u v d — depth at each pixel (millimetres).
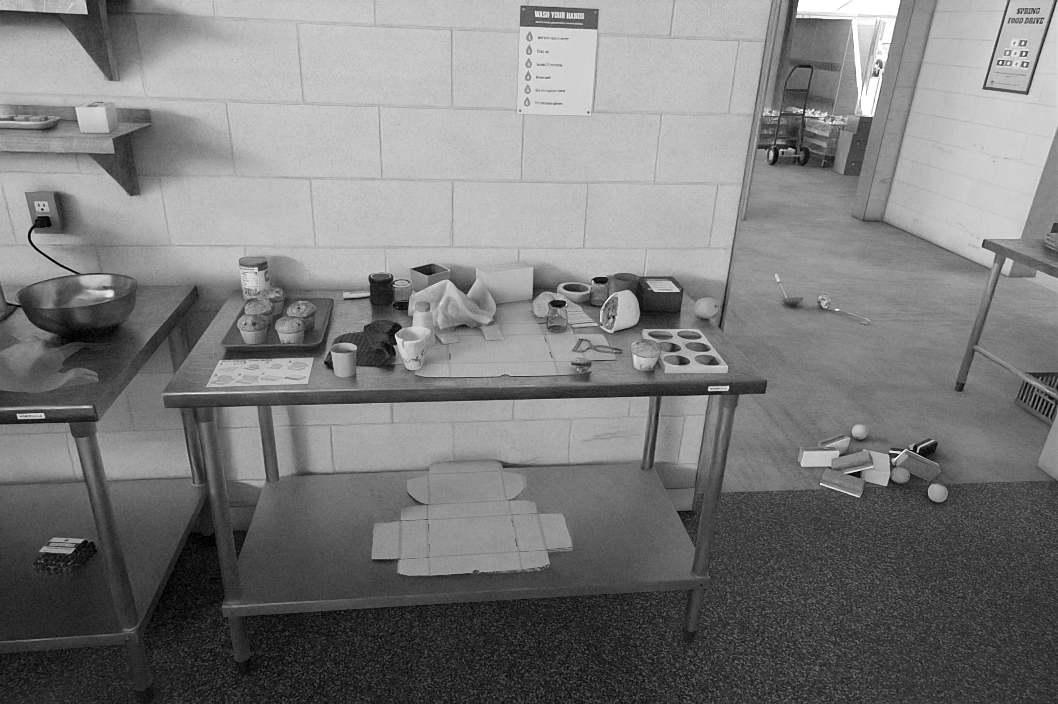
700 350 1924
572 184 2219
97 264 2147
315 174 2117
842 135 9425
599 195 2243
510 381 1717
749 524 2715
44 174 2032
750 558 2541
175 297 2100
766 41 2114
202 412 1679
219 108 2016
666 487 2726
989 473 3100
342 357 1681
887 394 3738
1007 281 5547
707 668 2100
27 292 1832
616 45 2073
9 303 1993
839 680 2082
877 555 2584
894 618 2311
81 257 2133
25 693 1947
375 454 2519
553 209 2243
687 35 2085
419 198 2180
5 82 1931
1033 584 2483
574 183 2218
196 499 2315
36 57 1916
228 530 1830
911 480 3027
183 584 2326
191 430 2301
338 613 2237
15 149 1743
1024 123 5491
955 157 6198
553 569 2081
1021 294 5278
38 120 1827
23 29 1887
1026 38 5463
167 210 2109
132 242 2133
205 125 2029
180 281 2196
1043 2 5315
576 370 1764
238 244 2172
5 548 2082
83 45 1795
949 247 6280
